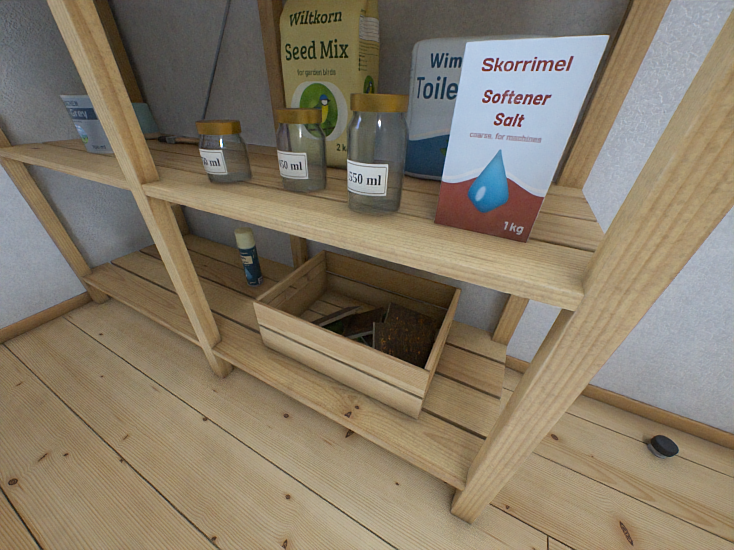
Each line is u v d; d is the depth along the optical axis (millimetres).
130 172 443
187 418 656
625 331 217
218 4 669
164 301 828
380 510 517
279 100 662
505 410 351
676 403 632
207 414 665
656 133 439
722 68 137
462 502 473
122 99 399
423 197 420
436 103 432
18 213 796
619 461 594
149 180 459
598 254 218
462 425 534
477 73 246
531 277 240
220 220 1104
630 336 608
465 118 267
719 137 147
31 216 820
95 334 872
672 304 542
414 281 702
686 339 560
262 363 646
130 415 658
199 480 552
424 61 414
